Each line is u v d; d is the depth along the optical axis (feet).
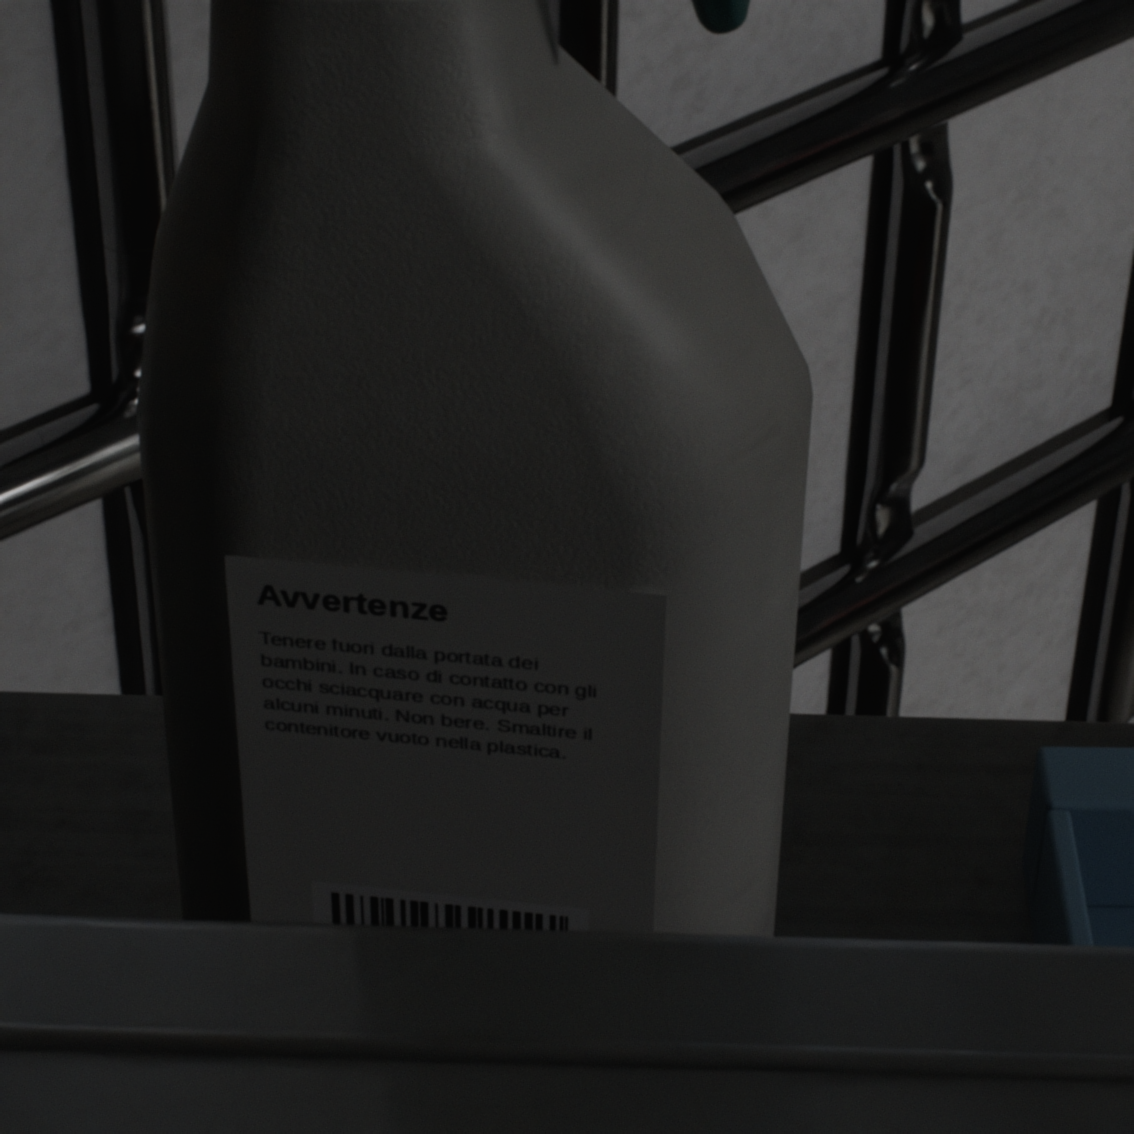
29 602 2.911
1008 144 3.627
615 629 1.373
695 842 1.462
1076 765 1.695
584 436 1.316
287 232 1.290
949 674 4.131
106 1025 1.062
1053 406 3.979
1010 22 3.385
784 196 3.388
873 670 3.877
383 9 1.235
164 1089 1.043
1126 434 3.962
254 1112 1.035
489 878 1.477
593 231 1.295
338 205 1.282
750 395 1.346
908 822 1.793
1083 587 4.268
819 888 1.746
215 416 1.341
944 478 3.887
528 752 1.425
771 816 1.502
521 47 1.275
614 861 1.459
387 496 1.346
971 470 3.920
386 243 1.286
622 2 3.061
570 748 1.420
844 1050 1.056
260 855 1.489
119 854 1.762
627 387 1.306
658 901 1.478
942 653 4.092
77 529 2.907
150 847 1.767
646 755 1.416
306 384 1.321
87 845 1.768
